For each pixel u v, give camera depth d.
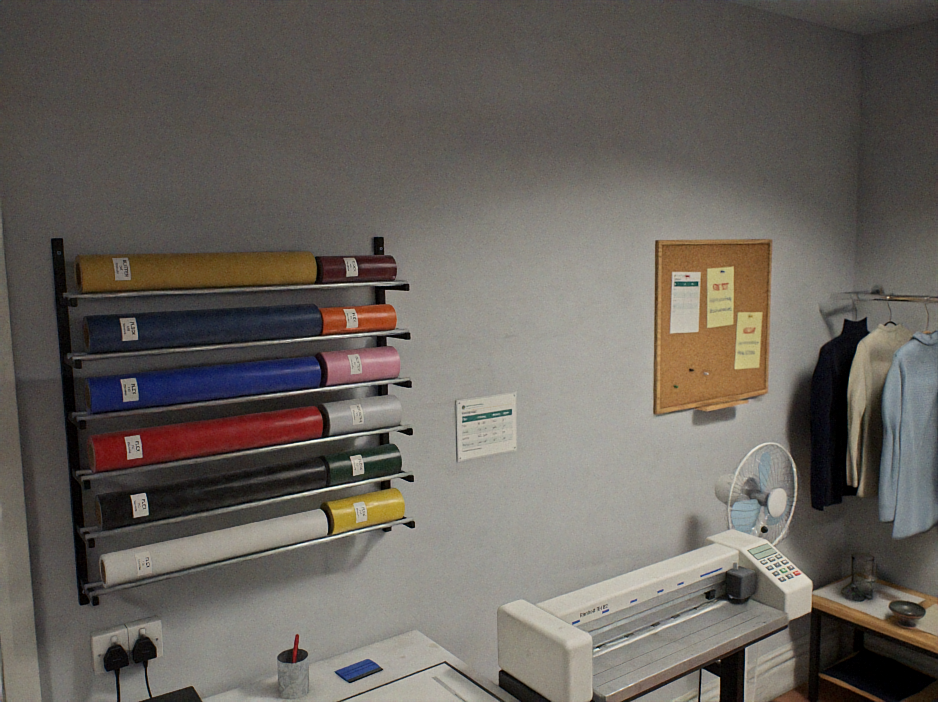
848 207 3.399
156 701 1.685
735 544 2.366
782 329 3.206
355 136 2.076
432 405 2.284
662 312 2.781
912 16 3.086
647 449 2.814
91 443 1.666
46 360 1.712
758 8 2.949
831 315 3.396
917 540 3.340
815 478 3.125
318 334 1.916
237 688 1.996
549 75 2.422
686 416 2.918
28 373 1.695
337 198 2.062
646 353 2.769
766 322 3.124
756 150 3.015
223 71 1.871
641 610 2.110
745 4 2.898
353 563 2.182
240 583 2.003
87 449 1.707
